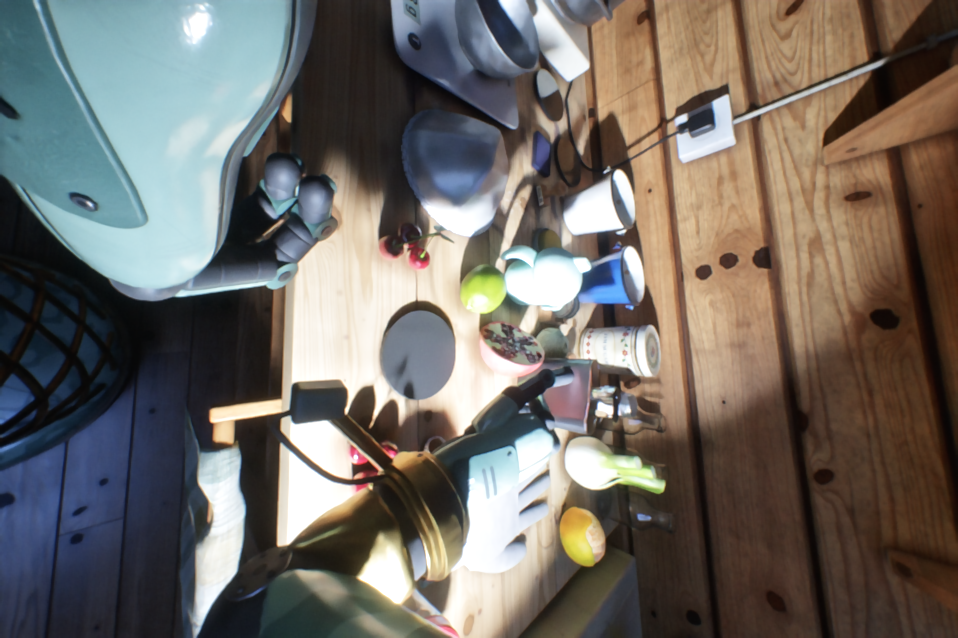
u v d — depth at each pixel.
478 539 0.374
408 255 0.340
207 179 0.055
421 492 0.157
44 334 0.383
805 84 0.512
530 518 0.448
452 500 0.163
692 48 0.631
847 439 0.462
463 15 0.379
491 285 0.372
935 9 0.426
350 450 0.269
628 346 0.551
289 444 0.150
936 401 0.414
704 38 0.617
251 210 0.113
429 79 0.409
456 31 0.425
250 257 0.105
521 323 0.495
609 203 0.555
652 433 0.647
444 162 0.355
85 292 0.570
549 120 0.627
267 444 0.728
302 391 0.153
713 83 0.603
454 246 0.410
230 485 0.278
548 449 0.205
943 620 0.399
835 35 0.491
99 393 0.569
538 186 0.554
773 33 0.544
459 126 0.365
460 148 0.355
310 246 0.122
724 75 0.591
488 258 0.455
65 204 0.050
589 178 0.736
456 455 0.188
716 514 0.566
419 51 0.374
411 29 0.369
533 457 0.198
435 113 0.374
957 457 0.402
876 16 0.466
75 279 0.606
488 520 0.387
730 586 0.547
